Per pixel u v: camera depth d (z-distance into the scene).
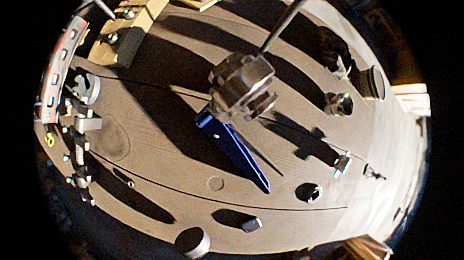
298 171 0.213
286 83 0.194
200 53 0.173
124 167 0.176
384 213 2.114
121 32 0.110
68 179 0.104
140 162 0.179
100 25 0.124
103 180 0.171
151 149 0.180
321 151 0.216
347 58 0.180
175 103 0.178
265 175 0.206
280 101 0.196
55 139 0.130
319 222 0.244
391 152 1.503
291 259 1.135
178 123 0.181
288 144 0.205
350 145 0.228
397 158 1.674
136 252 1.018
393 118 1.408
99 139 0.163
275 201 0.215
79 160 0.114
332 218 0.252
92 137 0.160
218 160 0.194
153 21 0.152
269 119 0.198
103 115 0.161
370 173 0.859
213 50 0.175
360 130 0.230
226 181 0.199
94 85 0.134
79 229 0.832
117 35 0.104
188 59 0.172
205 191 0.197
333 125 0.215
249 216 0.212
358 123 0.227
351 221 1.461
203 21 0.166
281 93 0.195
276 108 0.196
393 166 1.638
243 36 0.177
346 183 0.241
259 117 0.195
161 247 1.045
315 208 0.233
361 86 0.202
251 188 0.205
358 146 0.234
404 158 1.954
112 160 0.171
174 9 0.154
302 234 0.241
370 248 1.050
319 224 0.245
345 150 0.228
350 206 1.361
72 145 0.149
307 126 0.206
